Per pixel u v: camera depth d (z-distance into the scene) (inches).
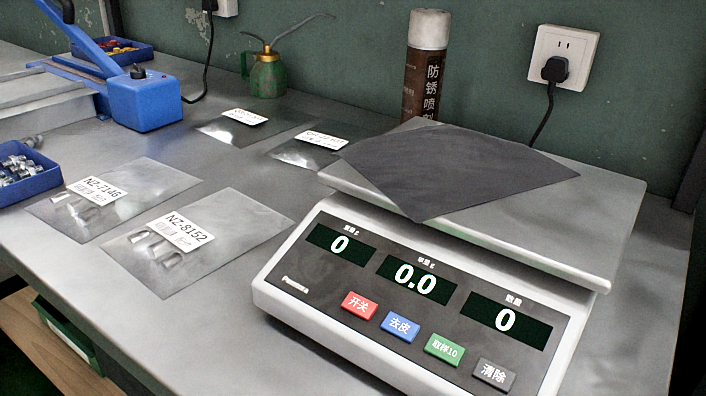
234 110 36.40
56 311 51.56
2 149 29.36
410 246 18.33
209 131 34.40
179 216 23.84
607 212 18.56
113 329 18.36
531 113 32.54
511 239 16.73
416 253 18.04
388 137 23.69
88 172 28.91
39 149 31.34
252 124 34.20
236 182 28.58
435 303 16.59
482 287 16.65
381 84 38.59
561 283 16.63
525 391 14.19
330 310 17.16
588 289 16.40
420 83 30.37
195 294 20.27
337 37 39.21
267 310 18.70
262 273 18.77
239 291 20.55
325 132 33.91
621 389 16.87
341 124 36.77
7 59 57.49
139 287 20.46
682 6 25.24
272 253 22.90
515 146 23.40
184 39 50.43
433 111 31.52
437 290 16.88
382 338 16.12
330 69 40.93
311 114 38.43
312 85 42.80
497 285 16.60
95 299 19.70
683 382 30.76
